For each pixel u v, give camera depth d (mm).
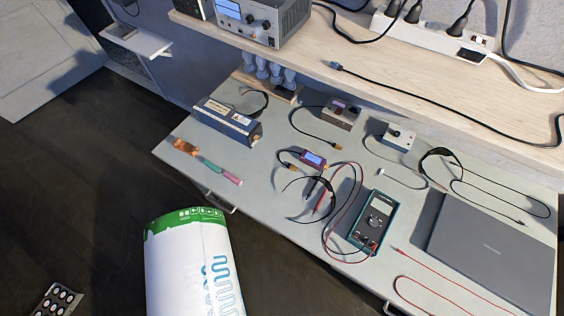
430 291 627
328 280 1349
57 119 1920
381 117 927
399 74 537
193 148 818
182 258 1016
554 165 421
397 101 496
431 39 560
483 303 614
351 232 660
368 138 873
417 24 564
